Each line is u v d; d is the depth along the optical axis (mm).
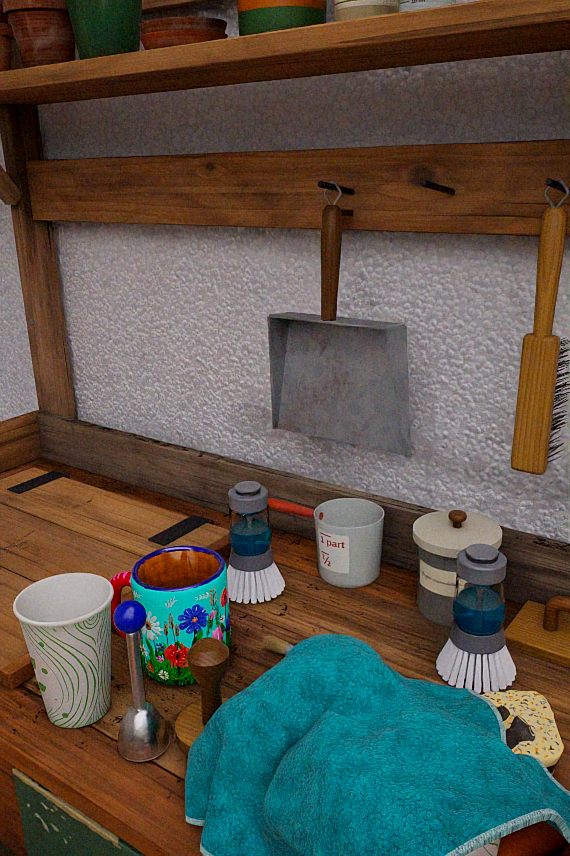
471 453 888
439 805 418
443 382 885
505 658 691
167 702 683
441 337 871
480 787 430
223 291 1042
